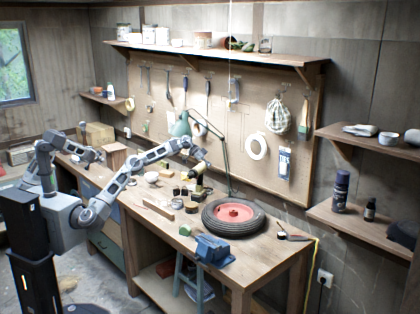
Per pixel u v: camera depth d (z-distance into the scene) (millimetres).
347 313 2028
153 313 2653
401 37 1479
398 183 1636
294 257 1931
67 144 2051
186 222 2205
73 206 1786
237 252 1926
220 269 1799
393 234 1529
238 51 2049
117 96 3358
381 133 1450
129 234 2595
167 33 2422
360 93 1663
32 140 3380
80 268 3126
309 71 1723
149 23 2734
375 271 1832
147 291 2594
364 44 1596
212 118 2415
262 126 2106
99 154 2395
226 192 2552
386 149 1395
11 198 1653
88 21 3422
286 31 1872
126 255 2672
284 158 1996
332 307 2097
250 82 2091
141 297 2803
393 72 1535
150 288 2622
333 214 1731
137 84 3008
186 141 2055
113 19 3102
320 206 1803
